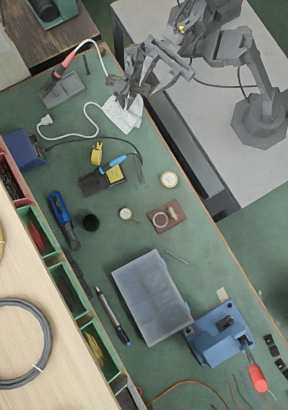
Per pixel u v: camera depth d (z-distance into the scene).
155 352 1.155
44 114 1.278
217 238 1.226
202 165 1.820
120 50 1.591
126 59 1.081
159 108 1.864
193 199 1.246
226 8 1.294
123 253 1.205
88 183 1.167
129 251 1.207
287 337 1.934
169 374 1.145
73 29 1.339
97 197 1.234
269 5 2.279
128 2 1.343
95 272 1.191
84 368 0.596
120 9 1.337
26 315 0.607
